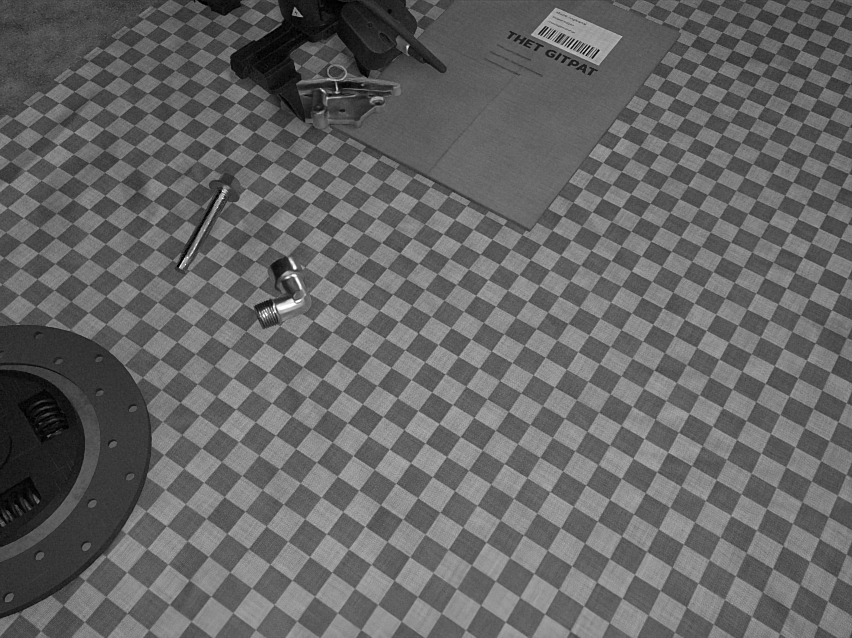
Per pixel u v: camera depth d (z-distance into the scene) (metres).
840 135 0.768
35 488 0.567
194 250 0.674
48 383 0.593
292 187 0.723
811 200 0.727
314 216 0.707
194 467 0.587
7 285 0.663
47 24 2.147
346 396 0.619
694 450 0.602
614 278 0.680
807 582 0.555
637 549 0.564
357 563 0.554
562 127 0.762
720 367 0.639
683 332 0.654
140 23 0.828
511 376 0.630
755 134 0.767
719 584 0.553
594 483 0.587
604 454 0.599
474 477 0.588
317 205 0.713
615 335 0.651
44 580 0.532
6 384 0.592
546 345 0.645
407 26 0.630
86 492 0.562
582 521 0.573
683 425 0.612
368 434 0.603
